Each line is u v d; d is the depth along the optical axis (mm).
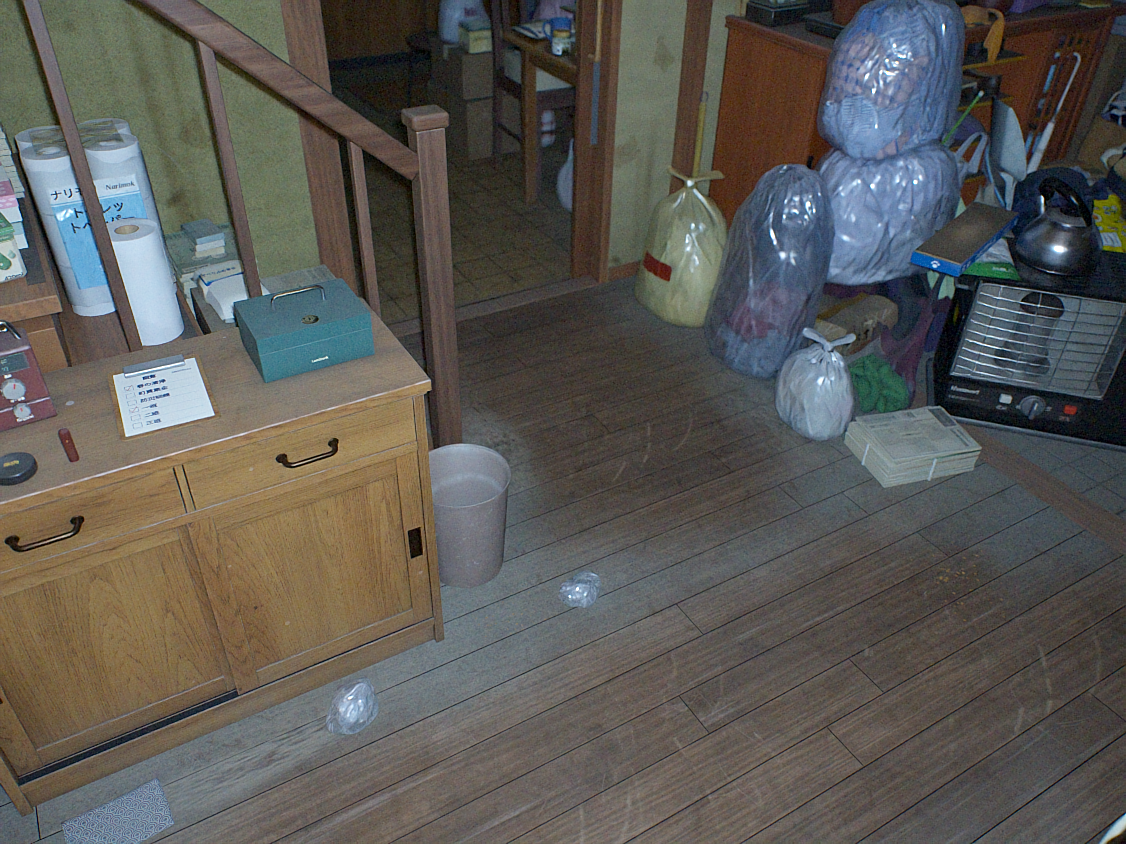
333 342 1578
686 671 1935
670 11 2911
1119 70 3492
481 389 2784
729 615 2065
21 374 1400
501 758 1757
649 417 2684
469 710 1844
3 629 1452
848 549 2249
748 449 2569
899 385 2606
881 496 2415
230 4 2191
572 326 3106
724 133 3204
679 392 2794
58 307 1587
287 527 1615
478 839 1624
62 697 1581
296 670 1812
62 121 1409
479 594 2100
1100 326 2587
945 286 2997
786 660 1965
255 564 1622
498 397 2751
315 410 1494
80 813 1647
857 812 1682
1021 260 2505
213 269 2139
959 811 1688
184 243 2332
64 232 1789
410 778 1718
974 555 2241
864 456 2504
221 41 1453
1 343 1388
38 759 1619
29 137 1805
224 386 1545
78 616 1511
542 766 1745
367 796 1686
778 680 1921
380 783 1708
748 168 3148
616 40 2859
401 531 1765
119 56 2129
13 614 1447
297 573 1684
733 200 3266
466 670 1925
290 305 1598
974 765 1767
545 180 4182
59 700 1581
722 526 2306
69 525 1381
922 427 2521
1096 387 2595
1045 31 3192
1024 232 2504
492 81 4234
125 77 2158
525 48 3453
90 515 1391
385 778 1717
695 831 1645
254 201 2473
